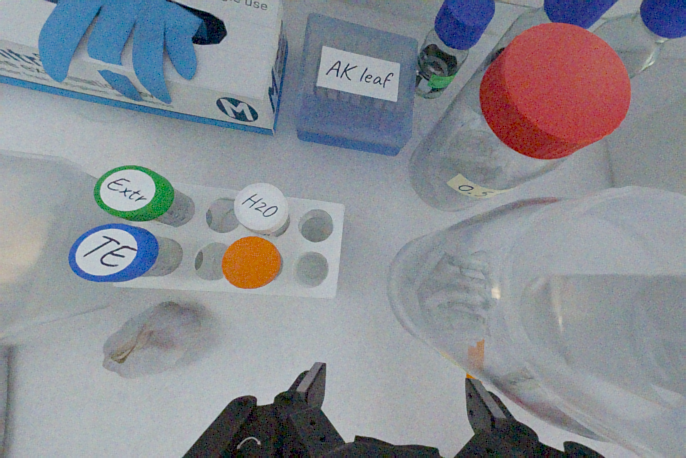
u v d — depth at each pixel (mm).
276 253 172
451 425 277
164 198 171
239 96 251
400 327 290
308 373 147
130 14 245
